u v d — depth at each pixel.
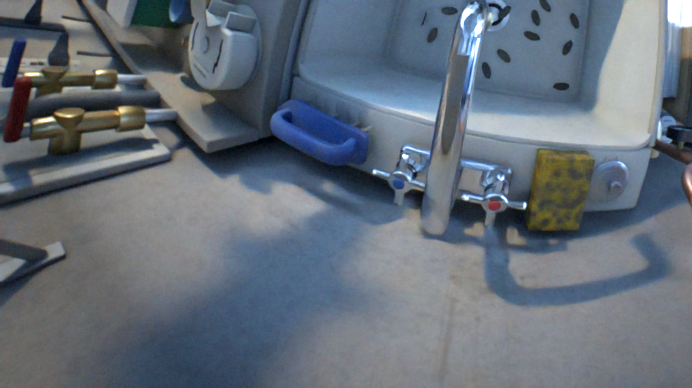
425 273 0.143
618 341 0.071
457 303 0.114
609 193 0.256
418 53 0.613
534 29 0.630
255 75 0.253
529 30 0.629
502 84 0.594
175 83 0.197
